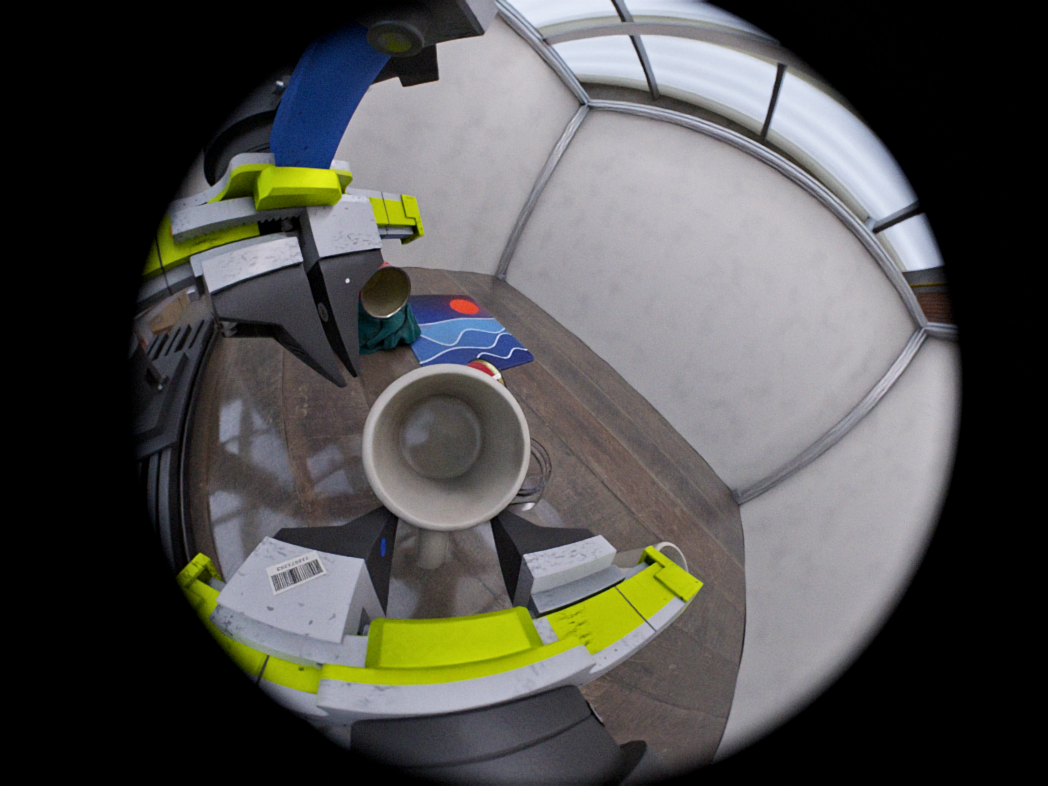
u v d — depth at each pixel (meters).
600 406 0.512
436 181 0.419
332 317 0.062
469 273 0.787
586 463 0.355
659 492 0.381
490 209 0.631
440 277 0.633
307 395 0.181
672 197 0.424
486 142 0.391
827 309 0.241
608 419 0.488
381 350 0.306
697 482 0.477
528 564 0.054
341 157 0.182
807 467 0.324
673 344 0.582
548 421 0.388
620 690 0.079
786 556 0.209
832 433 0.270
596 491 0.318
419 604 0.113
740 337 0.446
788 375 0.371
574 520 0.263
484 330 0.507
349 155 0.193
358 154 0.208
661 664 0.109
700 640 0.139
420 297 0.480
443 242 0.614
